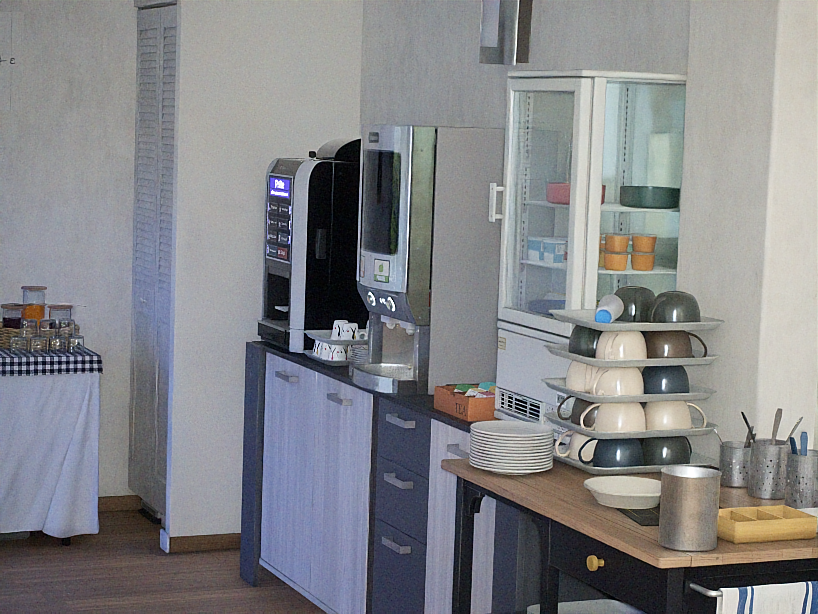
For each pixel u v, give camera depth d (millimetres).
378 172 5566
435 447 5213
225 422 7138
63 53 7520
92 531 7129
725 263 4558
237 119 7025
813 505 4084
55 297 7616
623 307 4548
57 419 7040
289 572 6348
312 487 6132
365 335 6263
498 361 5078
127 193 7686
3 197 7488
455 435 5088
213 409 7113
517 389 4973
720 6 4569
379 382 5571
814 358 4483
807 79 4388
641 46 5244
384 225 5546
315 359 6209
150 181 7478
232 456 7164
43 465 7042
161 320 7329
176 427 7063
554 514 4008
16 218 7518
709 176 4621
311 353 6313
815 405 4499
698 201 4669
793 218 4415
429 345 5530
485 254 5568
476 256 5557
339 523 5907
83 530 7139
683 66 5040
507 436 4349
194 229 7006
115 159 7651
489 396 5119
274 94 7072
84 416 7068
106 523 7562
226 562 6984
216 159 7010
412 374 5657
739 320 4503
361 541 5735
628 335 4441
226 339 7103
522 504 4148
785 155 4387
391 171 5510
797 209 4417
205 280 7045
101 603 6348
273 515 6497
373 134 5594
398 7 6856
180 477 7091
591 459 4525
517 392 4974
